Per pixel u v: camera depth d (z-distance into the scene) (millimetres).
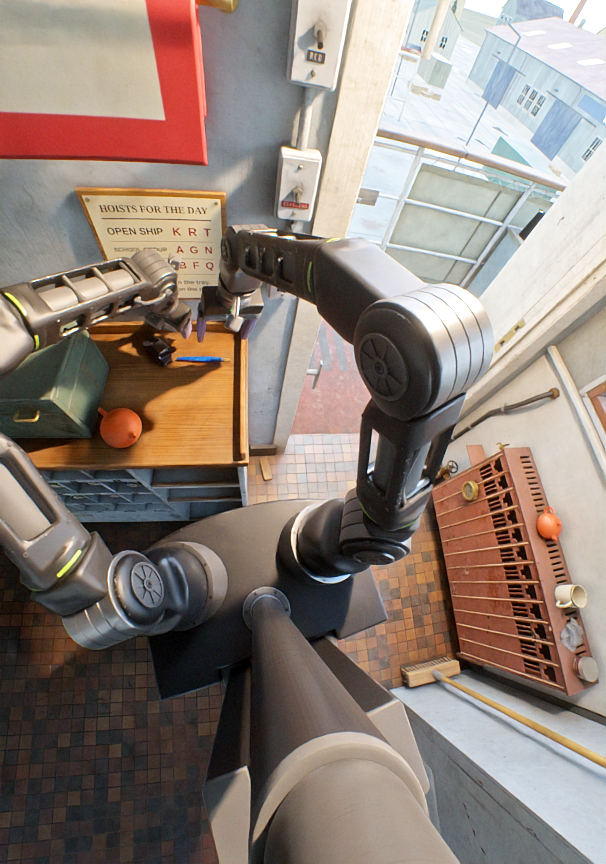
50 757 987
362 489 374
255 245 344
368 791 58
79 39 253
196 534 575
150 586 368
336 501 541
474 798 723
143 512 1189
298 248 277
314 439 1792
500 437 1293
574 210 824
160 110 322
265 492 1623
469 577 1291
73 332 354
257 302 546
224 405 730
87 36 252
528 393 1131
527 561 984
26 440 607
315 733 80
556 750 711
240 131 407
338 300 254
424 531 1686
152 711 1131
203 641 502
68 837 894
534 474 1085
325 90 369
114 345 743
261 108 383
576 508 931
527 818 555
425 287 231
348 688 311
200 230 543
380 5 289
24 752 975
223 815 198
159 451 658
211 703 1187
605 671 792
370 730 84
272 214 541
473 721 942
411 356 199
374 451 1830
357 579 594
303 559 538
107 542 1375
